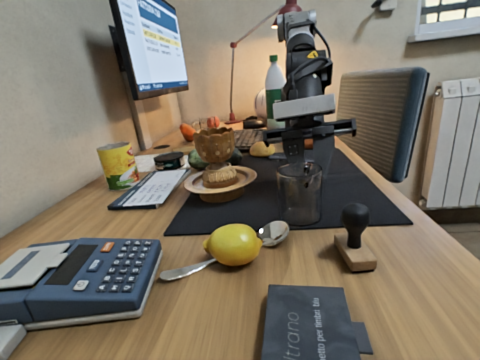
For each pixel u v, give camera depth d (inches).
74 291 10.64
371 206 16.84
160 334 10.03
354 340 8.26
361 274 11.71
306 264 12.71
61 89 25.62
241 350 9.08
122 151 24.33
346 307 9.42
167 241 15.99
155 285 12.55
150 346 9.62
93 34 31.11
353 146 41.91
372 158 37.79
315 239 14.49
